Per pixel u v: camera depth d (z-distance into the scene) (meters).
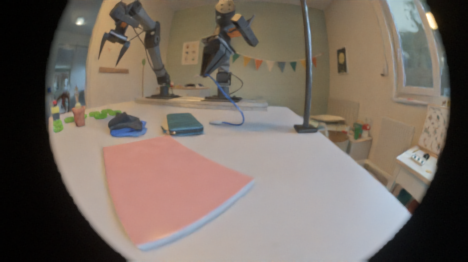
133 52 1.566
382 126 0.896
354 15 1.302
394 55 0.757
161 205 0.087
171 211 0.083
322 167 0.187
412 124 0.480
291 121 0.503
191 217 0.083
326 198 0.114
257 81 2.465
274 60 2.417
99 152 0.131
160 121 0.418
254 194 0.140
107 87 1.112
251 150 0.268
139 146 0.199
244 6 2.368
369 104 1.226
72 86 1.308
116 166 0.115
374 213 0.053
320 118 1.902
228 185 0.143
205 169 0.173
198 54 2.496
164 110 0.606
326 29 2.291
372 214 0.053
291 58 2.394
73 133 0.116
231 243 0.065
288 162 0.217
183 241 0.056
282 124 0.464
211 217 0.096
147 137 0.270
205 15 2.429
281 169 0.196
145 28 0.532
